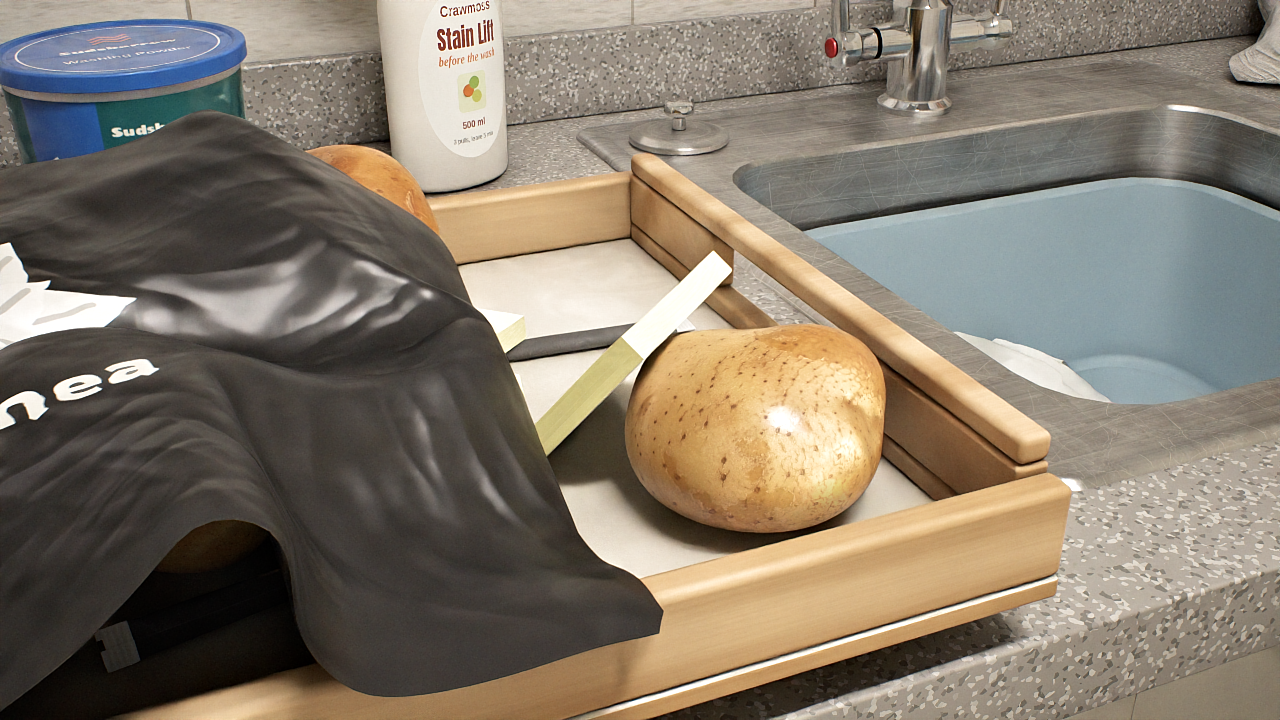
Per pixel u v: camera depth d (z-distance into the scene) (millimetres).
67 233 437
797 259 503
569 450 461
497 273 605
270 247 433
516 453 395
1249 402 546
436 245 489
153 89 646
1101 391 934
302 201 452
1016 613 424
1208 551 455
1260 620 456
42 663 252
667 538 412
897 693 393
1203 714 515
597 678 335
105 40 702
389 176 529
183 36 710
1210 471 502
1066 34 1077
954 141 895
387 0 736
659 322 410
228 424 304
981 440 400
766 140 876
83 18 789
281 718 301
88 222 446
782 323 623
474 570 348
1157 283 955
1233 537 462
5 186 475
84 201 457
